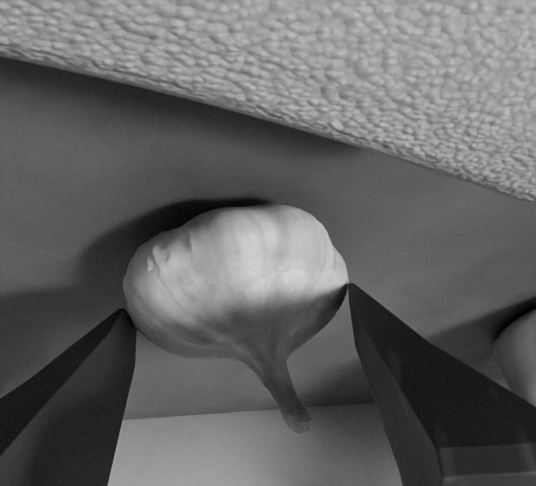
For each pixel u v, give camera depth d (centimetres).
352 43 5.2
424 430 9.3
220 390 28.8
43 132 11.2
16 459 11.3
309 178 13.6
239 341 14.3
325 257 13.3
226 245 12.5
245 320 13.5
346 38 5.2
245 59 5.4
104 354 14.4
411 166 13.5
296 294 13.4
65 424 12.9
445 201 15.0
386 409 12.7
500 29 5.1
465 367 10.5
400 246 17.2
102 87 10.2
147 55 5.3
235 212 12.9
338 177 13.7
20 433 11.3
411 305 21.4
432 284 19.9
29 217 13.9
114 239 15.3
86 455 13.9
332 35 5.1
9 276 16.5
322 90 6.0
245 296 13.0
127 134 11.5
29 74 9.6
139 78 5.8
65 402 12.8
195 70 5.6
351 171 13.5
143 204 14.0
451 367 10.6
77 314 19.3
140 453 31.8
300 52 5.3
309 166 13.2
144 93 10.5
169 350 15.6
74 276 16.9
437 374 10.5
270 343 14.4
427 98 6.1
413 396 10.0
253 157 12.7
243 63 5.5
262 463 32.3
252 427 33.1
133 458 31.7
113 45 5.2
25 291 17.4
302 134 12.1
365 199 14.7
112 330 14.7
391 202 14.9
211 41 5.1
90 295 18.2
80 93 10.3
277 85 5.9
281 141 12.2
